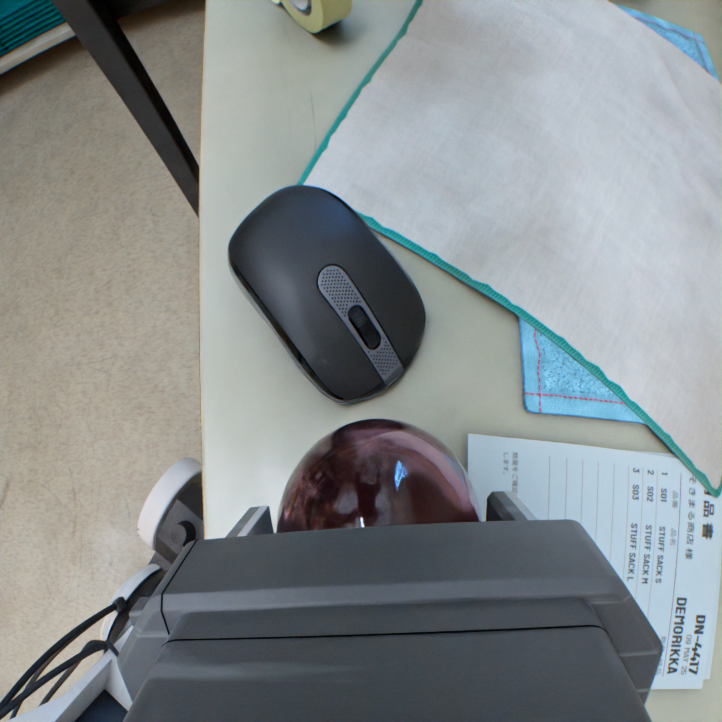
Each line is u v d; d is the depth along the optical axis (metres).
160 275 1.015
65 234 1.033
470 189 0.172
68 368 1.096
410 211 0.181
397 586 0.079
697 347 0.161
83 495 1.145
